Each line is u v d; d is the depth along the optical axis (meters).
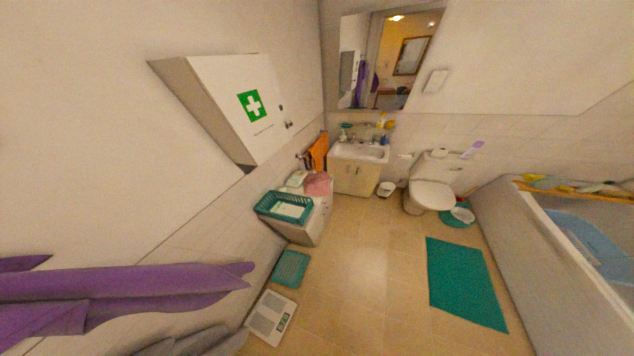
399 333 0.979
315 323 1.046
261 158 0.574
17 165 0.233
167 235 0.459
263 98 0.497
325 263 1.344
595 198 1.084
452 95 1.005
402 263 1.297
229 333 0.820
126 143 0.329
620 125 0.889
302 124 1.066
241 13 0.473
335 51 0.989
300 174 1.080
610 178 1.151
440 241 1.413
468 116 1.078
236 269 0.700
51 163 0.257
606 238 1.057
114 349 0.414
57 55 0.237
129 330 0.434
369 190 1.661
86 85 0.266
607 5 0.609
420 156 1.488
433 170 1.393
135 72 0.313
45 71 0.232
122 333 0.420
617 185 1.168
